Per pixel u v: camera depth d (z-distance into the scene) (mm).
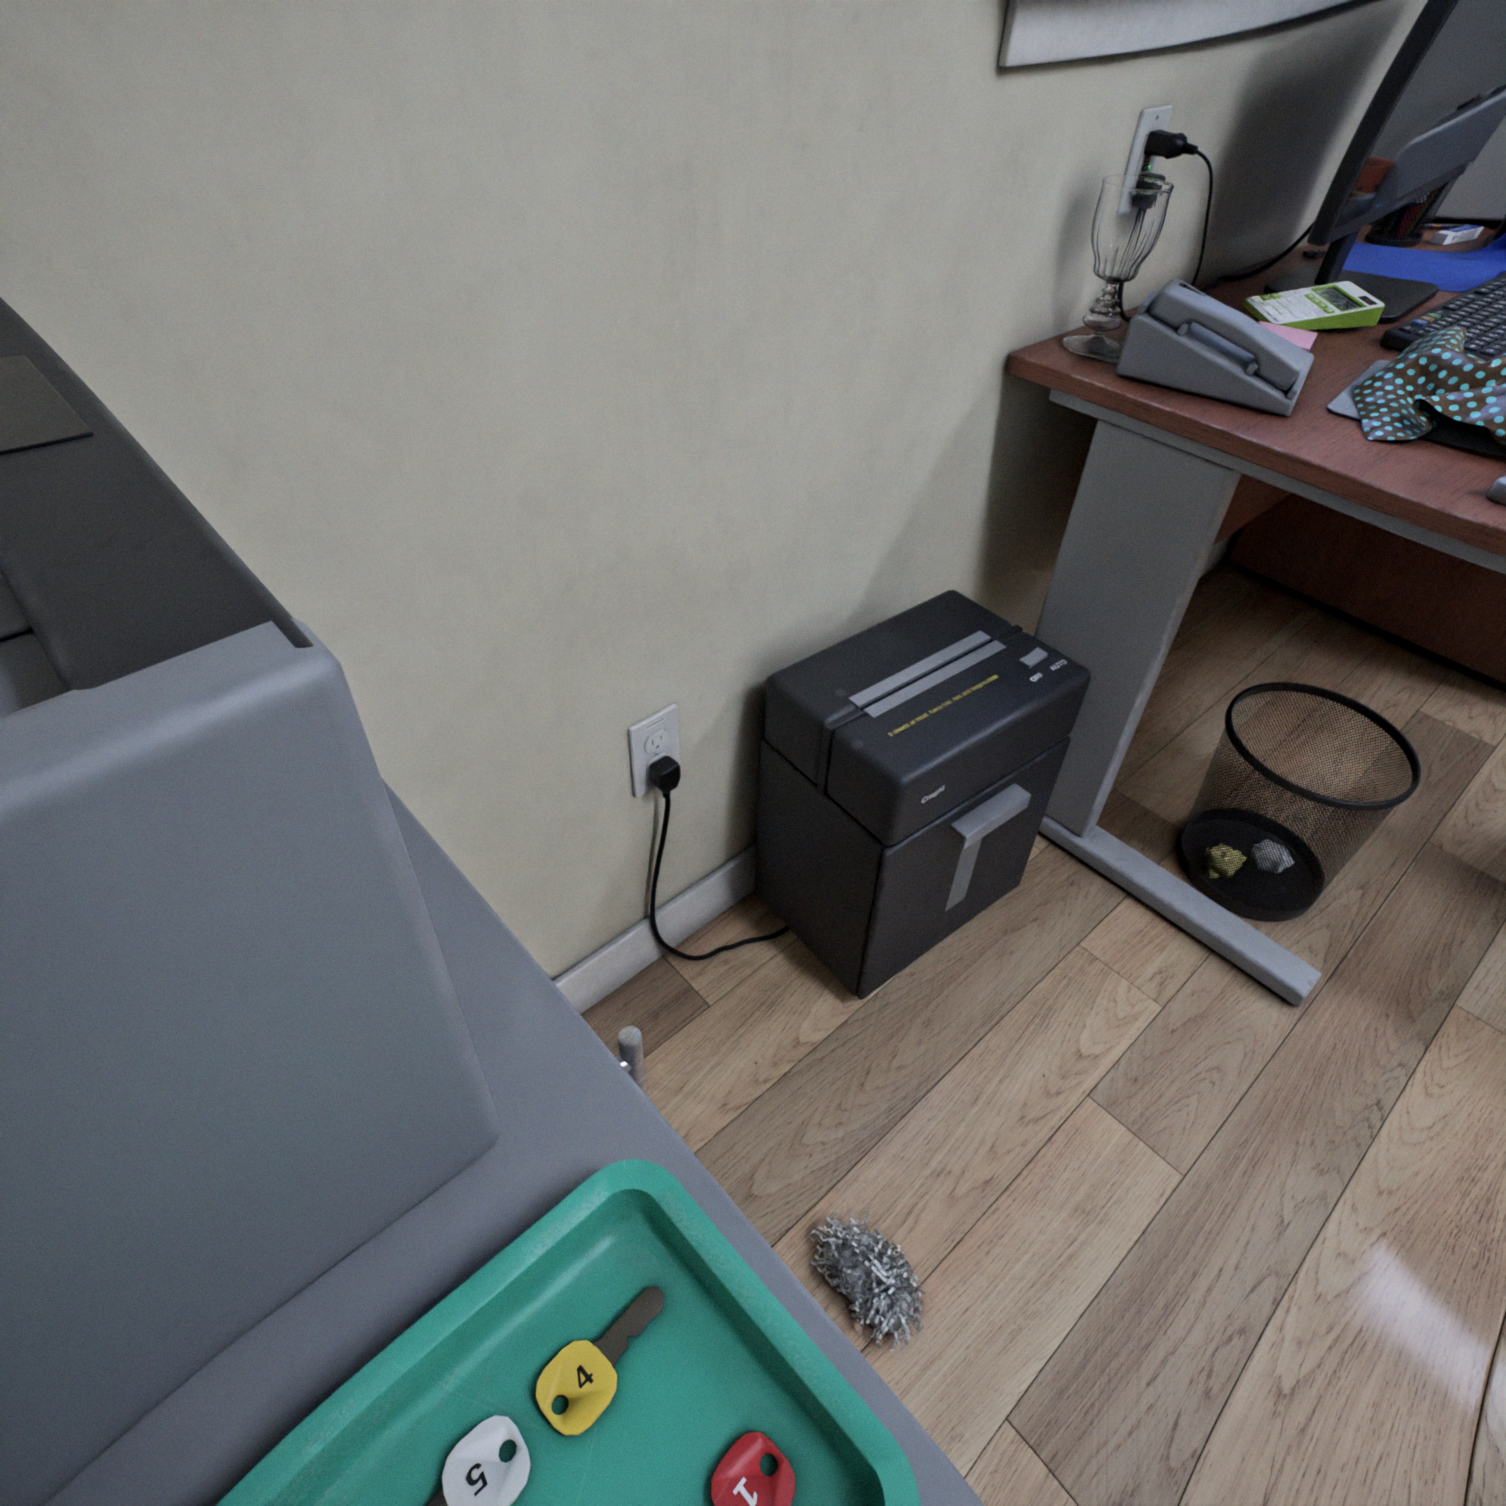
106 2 473
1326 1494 921
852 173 835
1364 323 1237
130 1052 217
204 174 519
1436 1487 939
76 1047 206
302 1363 308
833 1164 1126
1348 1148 1154
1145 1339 993
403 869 248
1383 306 1223
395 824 240
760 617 1089
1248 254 1471
